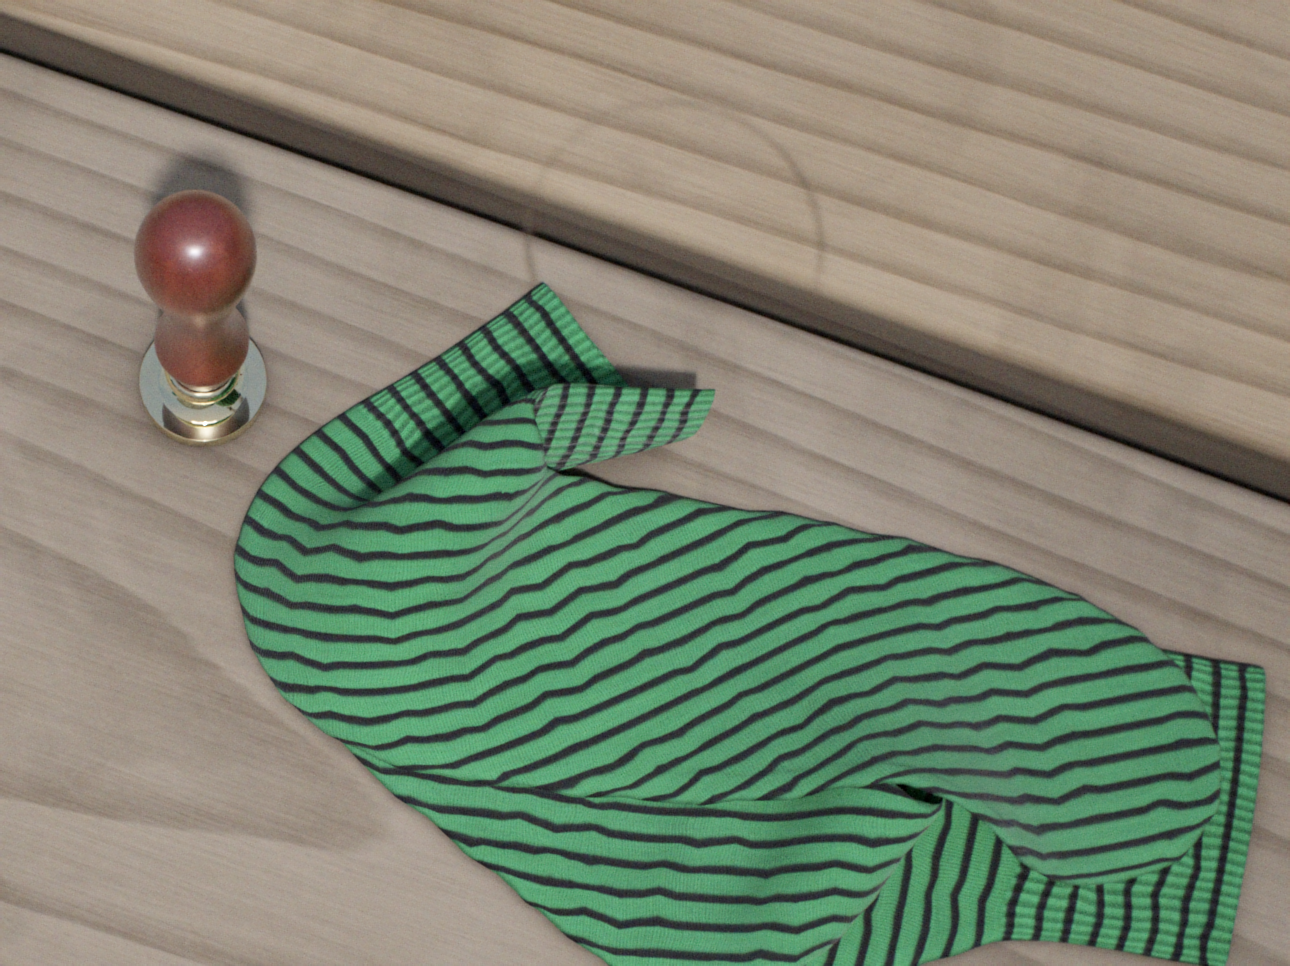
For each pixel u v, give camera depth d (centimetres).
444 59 57.7
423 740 54.1
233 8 57.8
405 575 52.9
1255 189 57.4
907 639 54.4
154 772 54.5
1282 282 57.0
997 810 52.7
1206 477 56.2
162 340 52.9
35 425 55.9
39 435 55.9
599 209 57.2
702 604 55.0
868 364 56.5
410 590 53.0
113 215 56.9
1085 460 56.1
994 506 55.9
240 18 57.8
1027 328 56.7
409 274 56.7
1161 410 56.5
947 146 57.5
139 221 56.8
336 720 54.3
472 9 57.9
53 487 55.7
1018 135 57.5
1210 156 57.5
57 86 57.4
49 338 56.3
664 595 55.0
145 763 54.5
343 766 54.6
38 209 56.9
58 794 54.4
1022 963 54.0
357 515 53.4
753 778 53.2
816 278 56.9
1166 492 56.0
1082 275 56.9
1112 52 58.0
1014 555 55.7
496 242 56.9
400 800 54.5
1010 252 57.0
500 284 56.7
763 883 52.8
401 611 53.2
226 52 57.6
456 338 56.4
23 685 54.8
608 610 54.8
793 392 56.3
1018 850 52.6
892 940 53.6
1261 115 57.7
